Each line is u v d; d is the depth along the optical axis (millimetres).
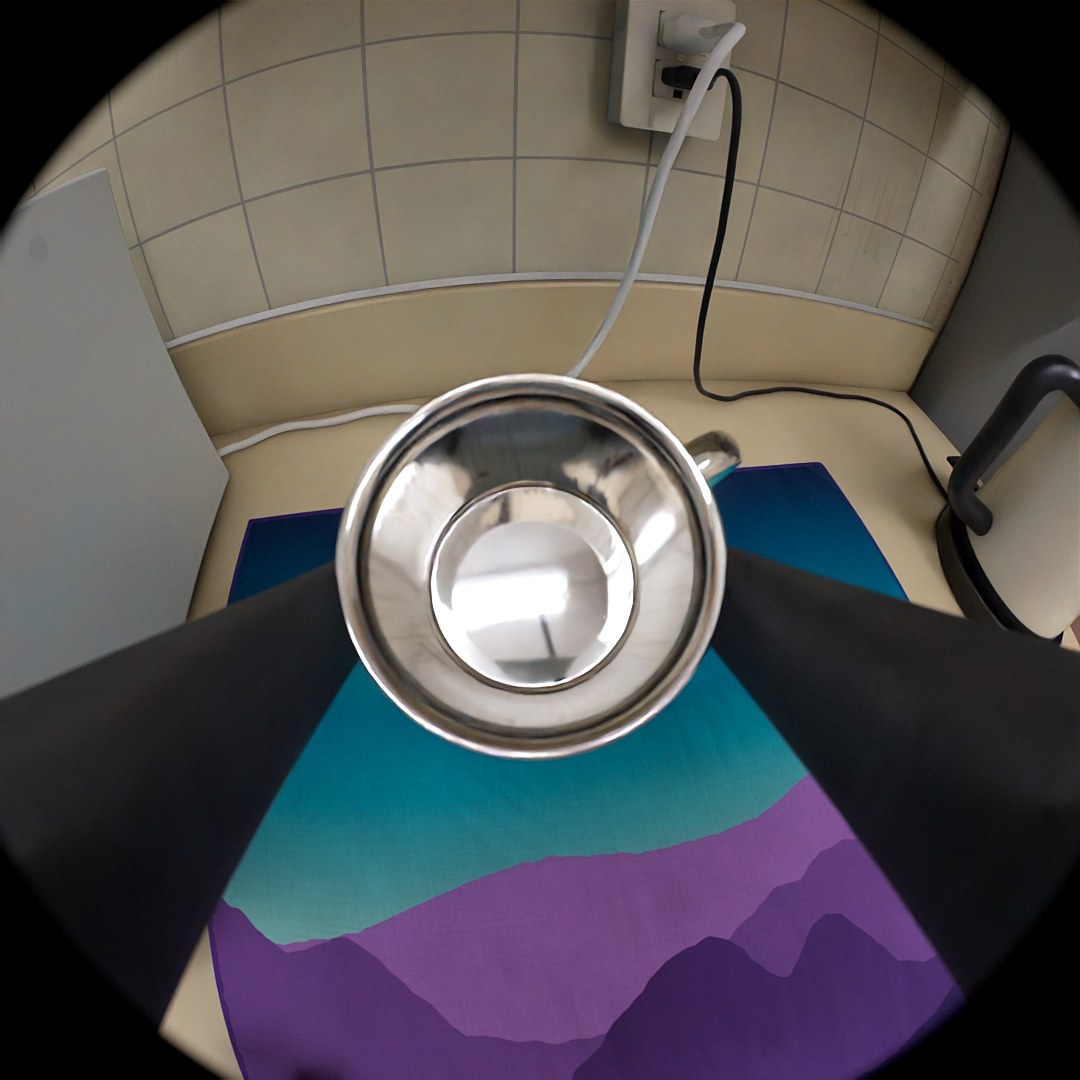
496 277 317
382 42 152
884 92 176
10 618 87
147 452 196
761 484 332
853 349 405
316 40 136
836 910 149
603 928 156
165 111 130
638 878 171
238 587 258
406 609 101
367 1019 116
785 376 428
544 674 123
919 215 276
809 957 135
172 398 220
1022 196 194
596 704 84
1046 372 147
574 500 134
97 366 144
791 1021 112
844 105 198
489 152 237
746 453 355
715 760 207
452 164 239
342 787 191
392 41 153
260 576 264
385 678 72
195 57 107
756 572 69
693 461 80
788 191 273
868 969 122
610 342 373
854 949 132
